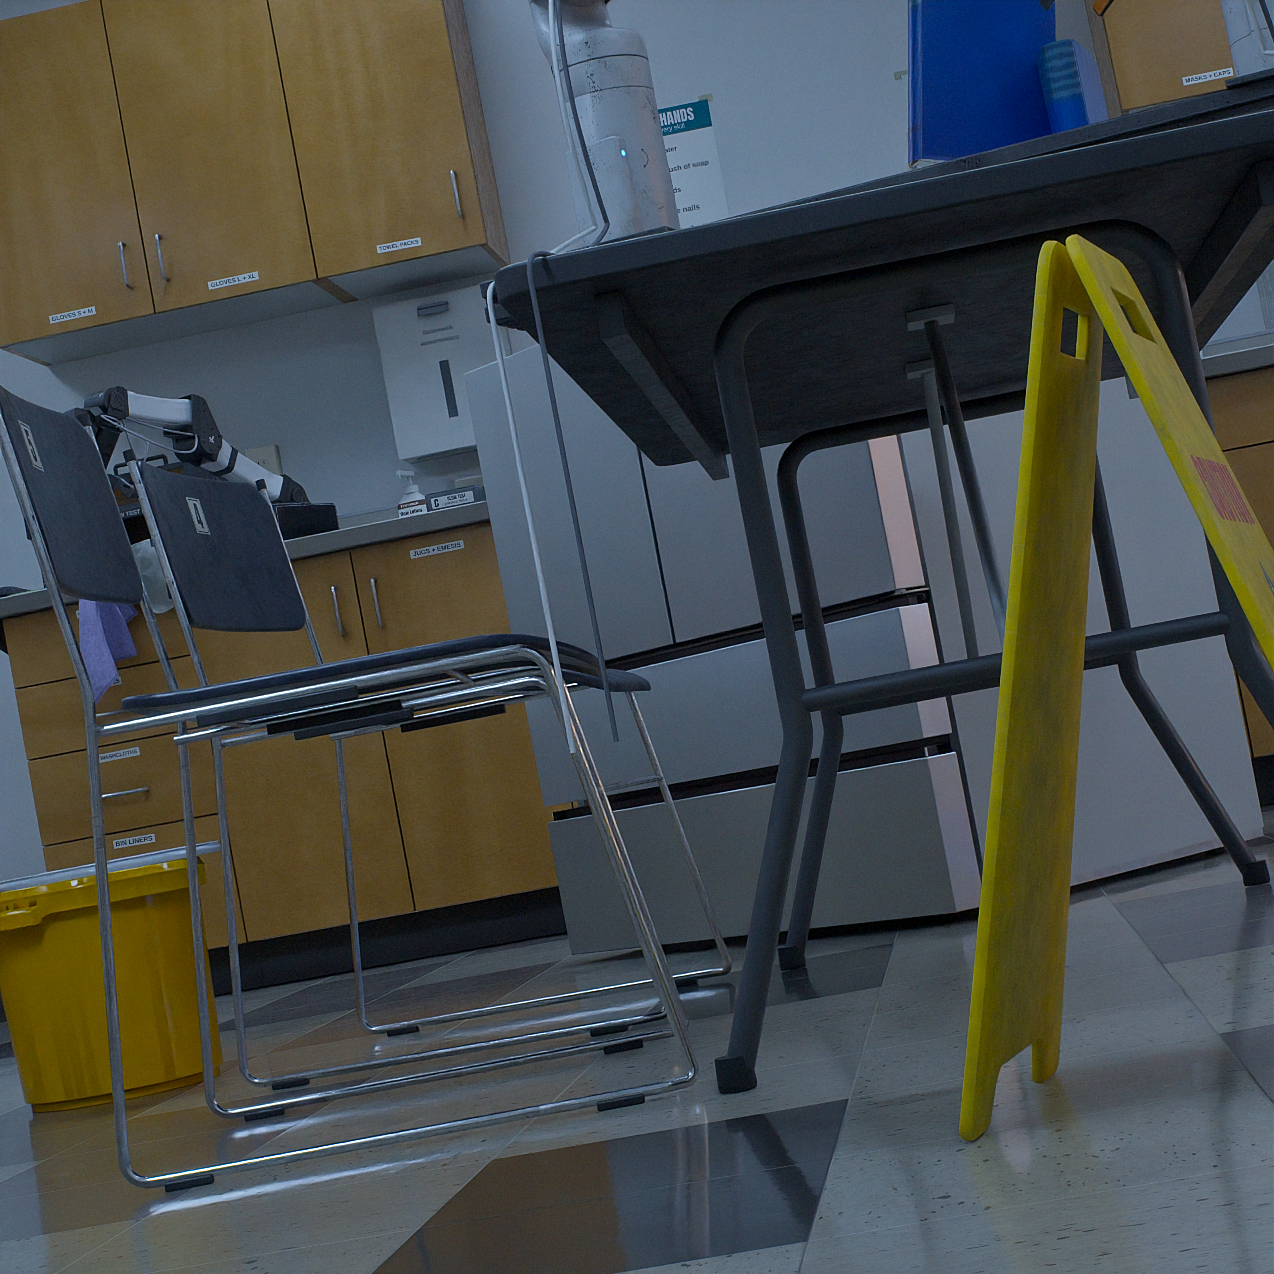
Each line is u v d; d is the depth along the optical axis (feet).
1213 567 7.798
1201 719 13.880
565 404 14.329
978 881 12.672
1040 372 6.155
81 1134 10.293
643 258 7.469
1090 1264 4.594
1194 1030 7.334
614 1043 9.665
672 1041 9.685
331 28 19.225
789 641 7.890
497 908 18.301
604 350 8.750
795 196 19.904
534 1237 5.961
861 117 19.863
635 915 8.100
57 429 9.396
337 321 20.275
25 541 20.510
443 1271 5.737
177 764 18.327
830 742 11.791
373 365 20.235
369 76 19.185
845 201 7.421
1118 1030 7.642
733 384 7.920
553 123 20.124
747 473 7.908
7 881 11.748
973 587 12.957
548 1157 7.225
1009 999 6.374
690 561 13.704
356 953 12.307
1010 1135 6.140
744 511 7.923
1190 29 18.532
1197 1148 5.515
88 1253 7.001
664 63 20.040
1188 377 7.797
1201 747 13.846
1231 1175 5.152
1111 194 7.644
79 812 18.398
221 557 11.736
